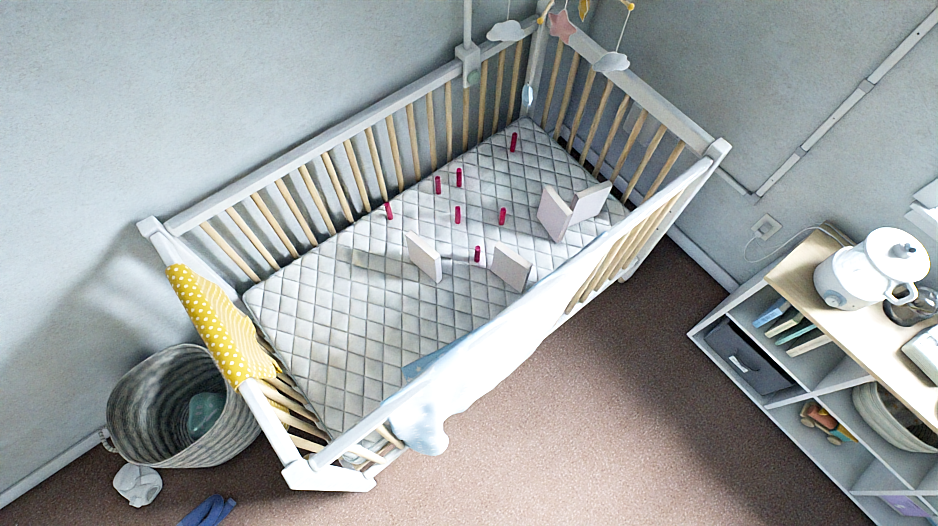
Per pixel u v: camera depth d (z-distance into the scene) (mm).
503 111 2040
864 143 1409
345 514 1814
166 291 1533
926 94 1228
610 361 2073
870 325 1465
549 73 2053
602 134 2313
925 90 1225
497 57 1742
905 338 1450
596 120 1724
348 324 1618
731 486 1878
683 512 1837
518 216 1803
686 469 1900
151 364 1675
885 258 1297
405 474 1875
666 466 1904
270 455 1895
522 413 1977
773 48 1462
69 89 944
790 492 1873
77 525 1784
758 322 1743
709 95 1729
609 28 1918
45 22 844
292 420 1268
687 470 1899
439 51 1528
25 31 836
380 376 1549
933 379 1383
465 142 1909
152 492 1820
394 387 1535
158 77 1035
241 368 1087
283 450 1025
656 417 1980
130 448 1583
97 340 1496
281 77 1229
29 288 1210
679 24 1665
